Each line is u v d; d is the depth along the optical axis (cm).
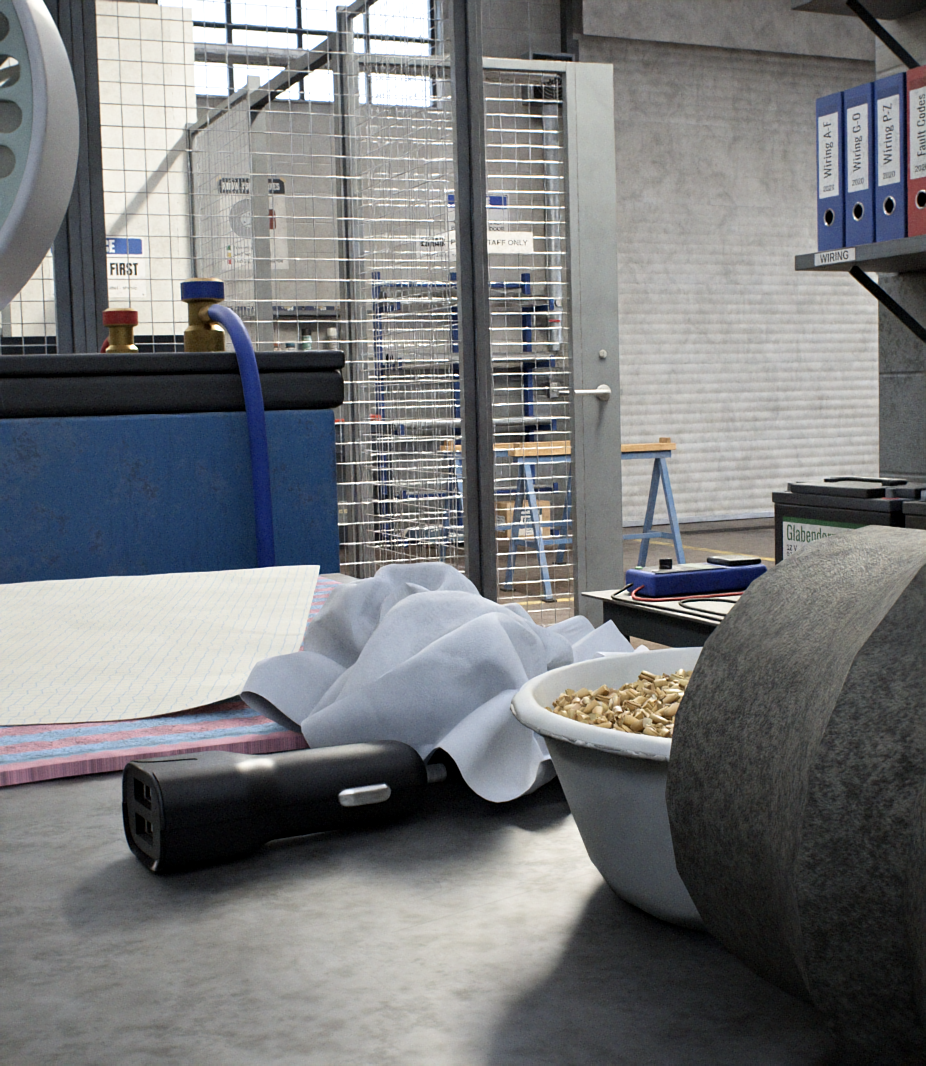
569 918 29.3
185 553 110.3
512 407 1087.1
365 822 35.5
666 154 1119.9
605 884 31.3
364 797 34.8
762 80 1151.3
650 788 27.0
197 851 32.6
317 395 113.5
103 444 107.2
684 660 35.5
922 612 17.8
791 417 1179.2
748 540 996.3
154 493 109.0
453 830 35.6
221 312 110.7
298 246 1012.9
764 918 20.2
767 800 19.7
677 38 1091.1
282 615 69.6
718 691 21.2
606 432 502.6
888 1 278.0
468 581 44.2
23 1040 24.2
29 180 28.4
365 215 1030.7
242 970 27.0
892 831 17.0
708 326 1143.1
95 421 106.9
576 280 494.9
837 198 275.9
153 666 56.6
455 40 368.8
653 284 1121.3
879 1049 17.7
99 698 50.5
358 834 35.4
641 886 28.4
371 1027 24.4
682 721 21.7
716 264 1143.8
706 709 21.3
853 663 17.8
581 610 505.0
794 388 1178.3
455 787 39.5
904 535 21.9
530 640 40.0
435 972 26.7
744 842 20.1
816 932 17.7
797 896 17.7
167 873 32.8
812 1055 22.8
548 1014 24.7
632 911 29.6
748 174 1150.3
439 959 27.3
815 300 1181.7
